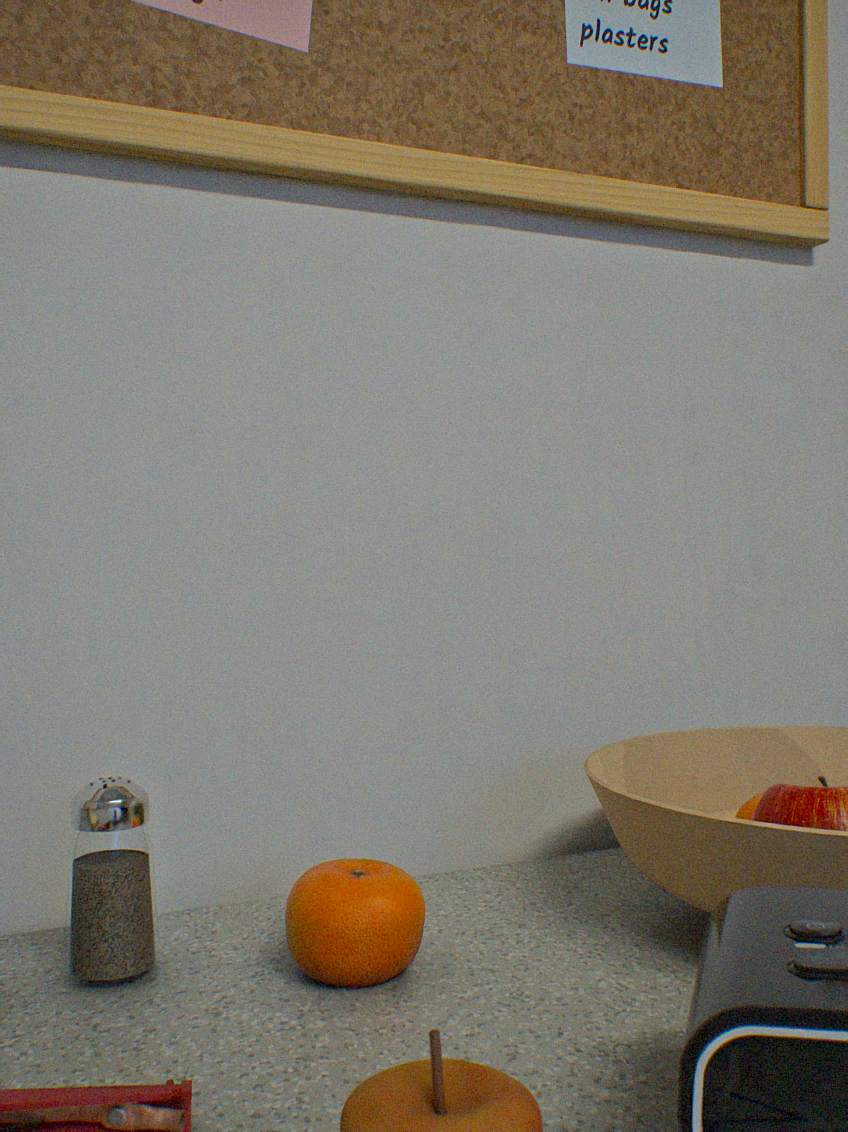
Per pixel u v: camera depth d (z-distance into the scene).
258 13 0.597
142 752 0.586
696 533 0.734
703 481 0.737
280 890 0.618
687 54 0.713
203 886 0.600
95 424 0.575
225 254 0.603
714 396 0.740
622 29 0.692
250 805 0.610
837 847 0.427
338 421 0.630
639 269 0.715
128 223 0.582
